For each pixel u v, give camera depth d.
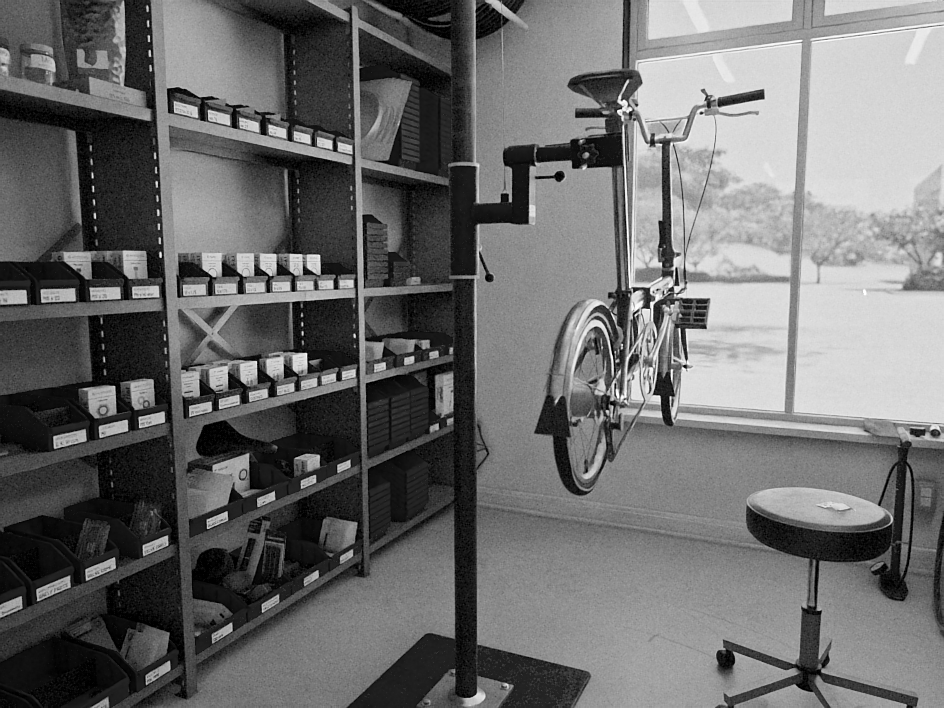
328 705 2.074
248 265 2.308
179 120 1.997
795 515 1.895
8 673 1.938
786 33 3.048
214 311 2.603
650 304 2.035
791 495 2.054
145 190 1.988
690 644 2.401
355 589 2.820
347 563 2.831
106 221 2.067
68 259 1.813
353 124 2.722
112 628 2.180
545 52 3.400
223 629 2.233
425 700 2.044
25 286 1.624
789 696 2.110
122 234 2.045
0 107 1.838
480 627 2.520
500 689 2.112
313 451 2.792
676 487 3.352
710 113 2.224
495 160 3.566
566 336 1.444
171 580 2.110
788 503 1.985
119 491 2.167
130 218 2.024
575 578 2.912
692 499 3.326
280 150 2.396
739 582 2.870
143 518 2.033
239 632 2.305
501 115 3.528
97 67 1.824
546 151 1.790
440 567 3.024
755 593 2.773
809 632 2.003
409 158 3.099
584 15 3.304
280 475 2.479
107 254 1.913
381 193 3.549
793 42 3.058
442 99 3.322
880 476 2.984
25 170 1.964
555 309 3.514
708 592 2.783
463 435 1.963
